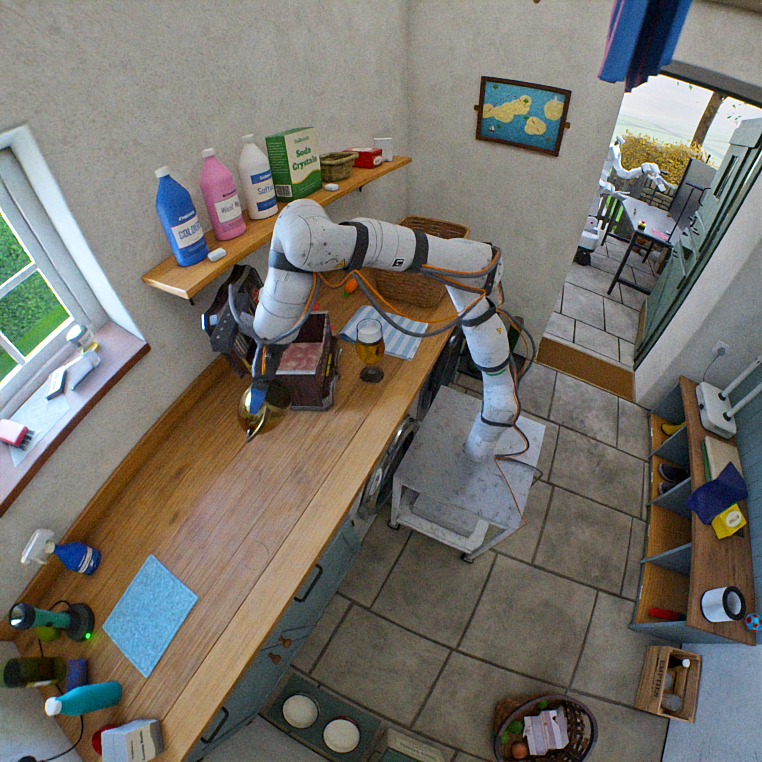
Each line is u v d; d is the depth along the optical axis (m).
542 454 1.784
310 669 1.129
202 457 0.857
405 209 1.887
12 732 0.265
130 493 0.774
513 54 0.956
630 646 1.033
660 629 0.925
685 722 0.684
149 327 0.740
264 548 0.701
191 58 0.473
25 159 0.378
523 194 1.470
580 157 1.169
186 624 0.567
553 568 1.364
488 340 0.645
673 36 0.165
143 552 0.669
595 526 1.473
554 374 2.171
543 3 0.730
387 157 1.143
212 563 0.669
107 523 0.709
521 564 1.400
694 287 1.455
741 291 1.065
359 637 1.227
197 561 0.669
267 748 0.758
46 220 0.526
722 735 0.520
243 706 0.729
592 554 1.378
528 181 1.403
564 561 1.378
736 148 1.111
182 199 0.548
